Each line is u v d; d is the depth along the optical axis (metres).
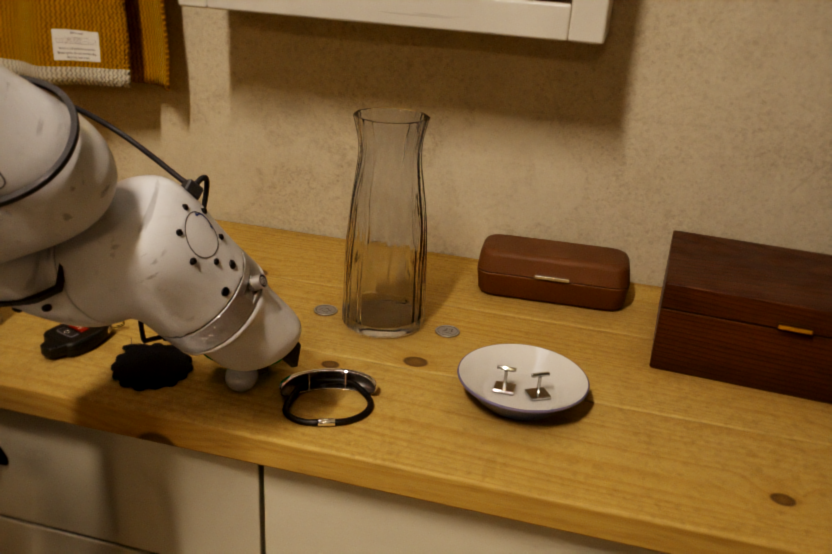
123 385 0.661
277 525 0.670
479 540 0.623
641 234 0.908
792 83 0.812
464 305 0.844
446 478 0.582
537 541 0.609
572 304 0.853
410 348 0.752
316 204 0.997
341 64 0.922
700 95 0.838
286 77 0.945
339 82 0.931
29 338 0.728
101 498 0.711
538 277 0.842
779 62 0.808
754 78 0.819
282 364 0.712
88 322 0.506
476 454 0.607
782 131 0.831
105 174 0.422
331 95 0.939
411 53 0.897
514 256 0.846
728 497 0.578
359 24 0.900
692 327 0.718
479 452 0.610
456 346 0.761
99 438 0.684
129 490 0.698
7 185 0.383
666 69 0.837
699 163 0.864
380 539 0.647
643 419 0.665
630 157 0.880
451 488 0.584
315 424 0.626
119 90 1.006
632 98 0.856
